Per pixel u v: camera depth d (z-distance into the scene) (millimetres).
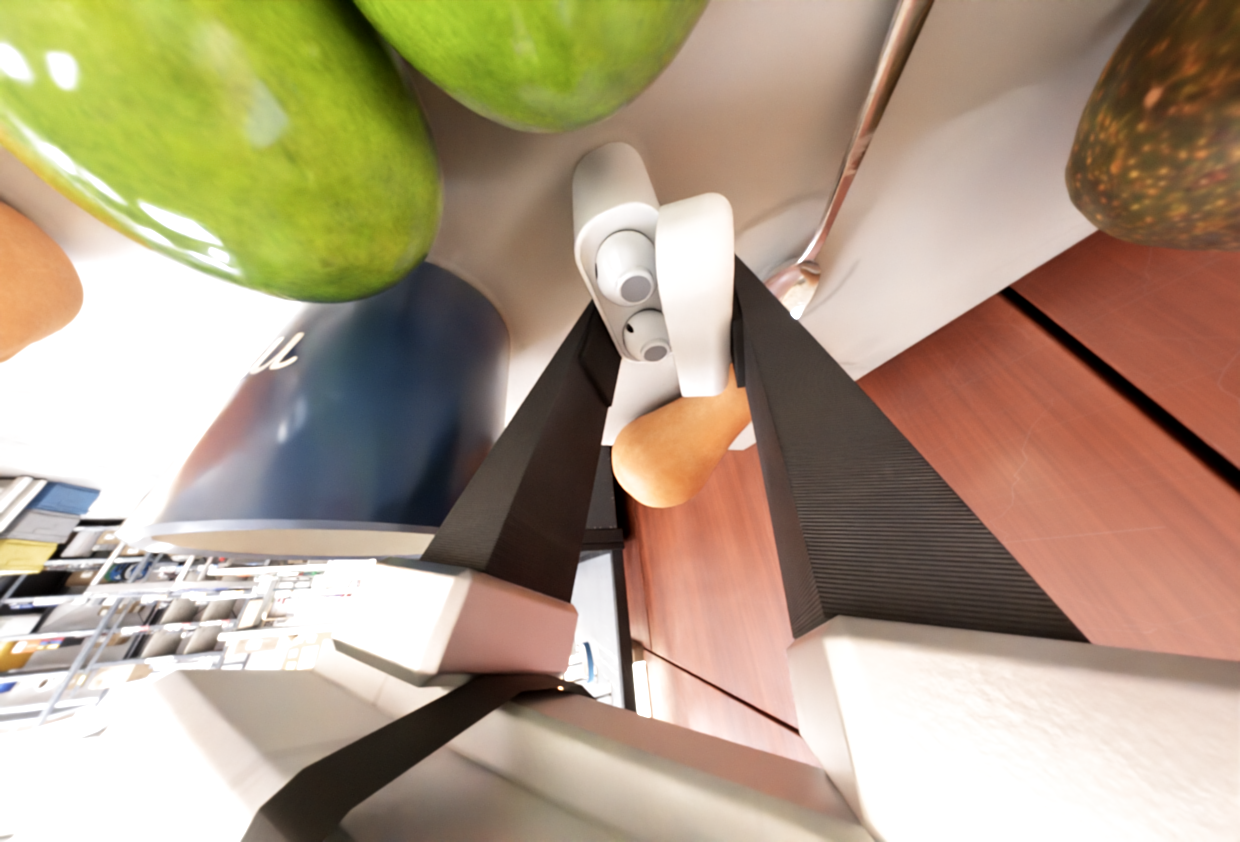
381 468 60
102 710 2605
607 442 246
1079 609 118
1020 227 102
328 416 60
